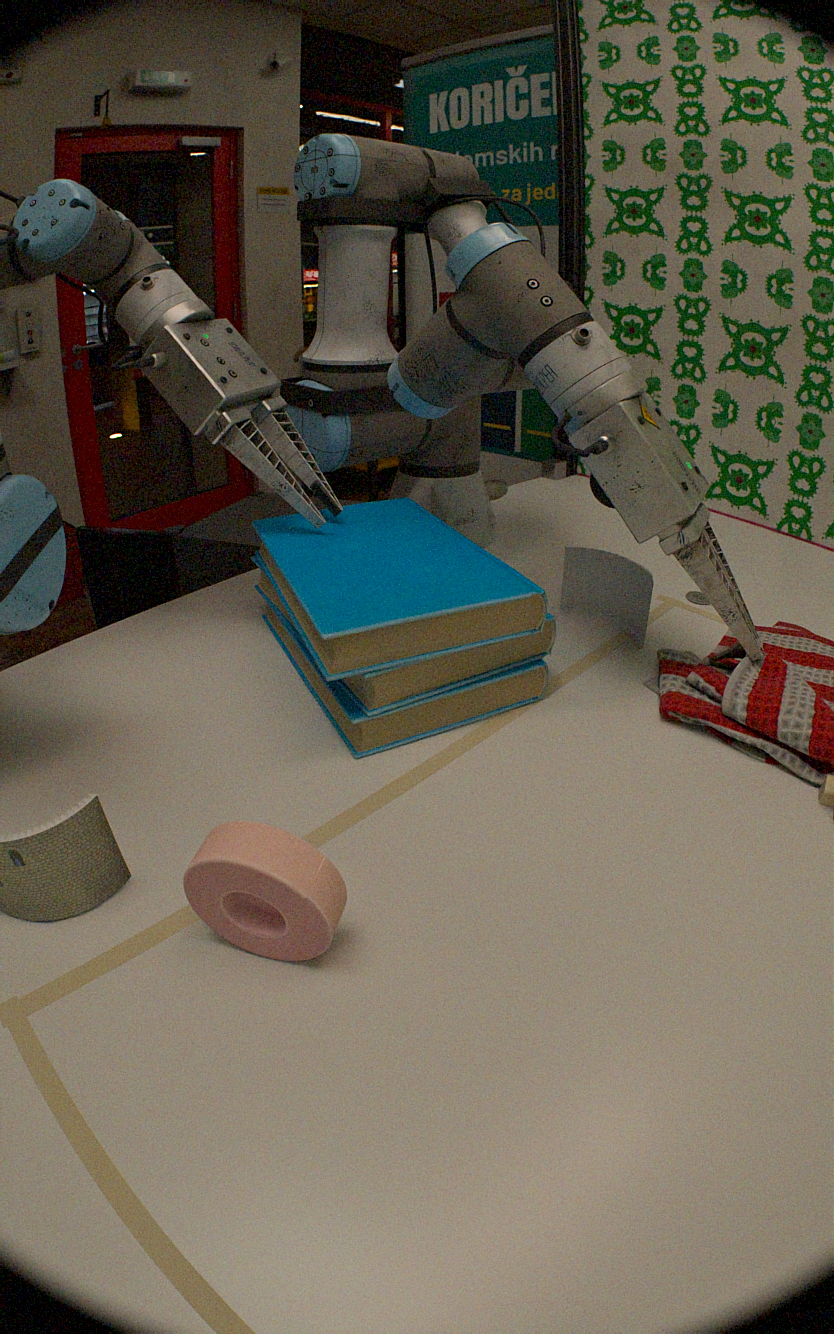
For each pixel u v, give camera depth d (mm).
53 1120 187
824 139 491
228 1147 192
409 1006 256
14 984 244
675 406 831
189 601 607
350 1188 181
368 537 487
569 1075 223
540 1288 141
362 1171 188
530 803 369
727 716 409
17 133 1620
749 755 396
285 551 466
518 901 308
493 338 409
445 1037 242
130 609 1855
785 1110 191
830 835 328
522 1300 138
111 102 1834
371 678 384
